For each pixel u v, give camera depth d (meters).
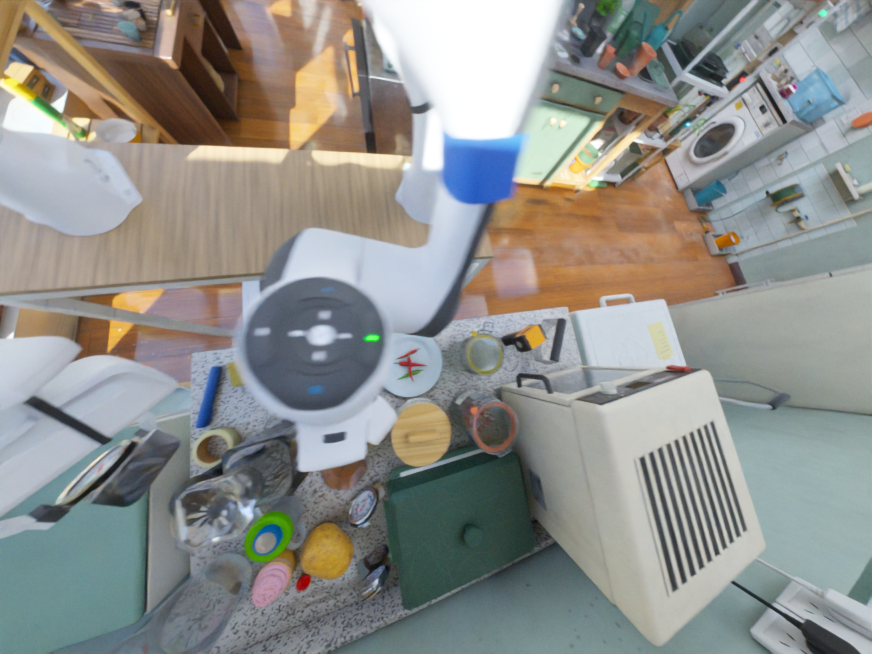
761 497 0.448
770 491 0.457
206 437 0.362
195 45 1.053
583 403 0.292
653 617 0.223
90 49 0.813
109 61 0.859
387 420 0.271
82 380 0.177
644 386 0.304
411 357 0.500
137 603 0.295
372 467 0.437
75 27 0.808
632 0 1.056
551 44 0.075
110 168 0.407
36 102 0.811
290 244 0.147
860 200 1.764
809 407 0.743
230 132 1.351
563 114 1.286
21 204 0.313
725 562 0.262
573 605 0.332
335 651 0.322
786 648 0.237
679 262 2.312
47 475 0.168
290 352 0.089
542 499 0.398
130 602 0.292
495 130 0.091
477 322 0.565
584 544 0.305
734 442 0.651
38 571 0.276
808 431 0.625
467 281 0.795
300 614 0.358
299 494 0.396
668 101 1.272
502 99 0.082
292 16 1.682
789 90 1.806
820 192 1.941
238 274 0.437
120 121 0.958
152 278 0.396
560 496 0.348
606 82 1.126
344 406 0.100
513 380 0.557
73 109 1.023
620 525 0.246
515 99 0.084
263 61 1.523
